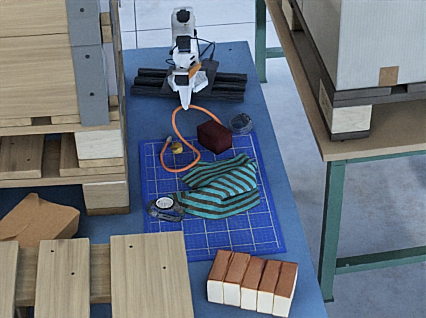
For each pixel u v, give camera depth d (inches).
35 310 53.89
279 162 77.53
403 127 79.33
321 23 79.83
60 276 57.02
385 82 75.76
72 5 61.47
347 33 72.88
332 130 77.30
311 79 86.42
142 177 75.98
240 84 88.81
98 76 64.51
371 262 85.57
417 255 85.96
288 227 69.22
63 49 63.19
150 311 53.88
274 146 79.84
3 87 64.23
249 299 60.04
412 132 78.49
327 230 82.29
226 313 60.47
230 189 71.88
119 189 70.04
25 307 59.39
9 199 73.35
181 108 86.34
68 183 69.23
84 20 62.12
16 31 62.08
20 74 63.84
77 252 59.34
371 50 73.99
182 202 72.05
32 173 68.47
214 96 87.24
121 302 54.68
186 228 69.46
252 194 73.03
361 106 76.37
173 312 53.76
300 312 60.19
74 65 63.84
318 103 82.57
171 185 74.82
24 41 62.54
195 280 63.87
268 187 74.09
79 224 70.28
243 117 82.39
